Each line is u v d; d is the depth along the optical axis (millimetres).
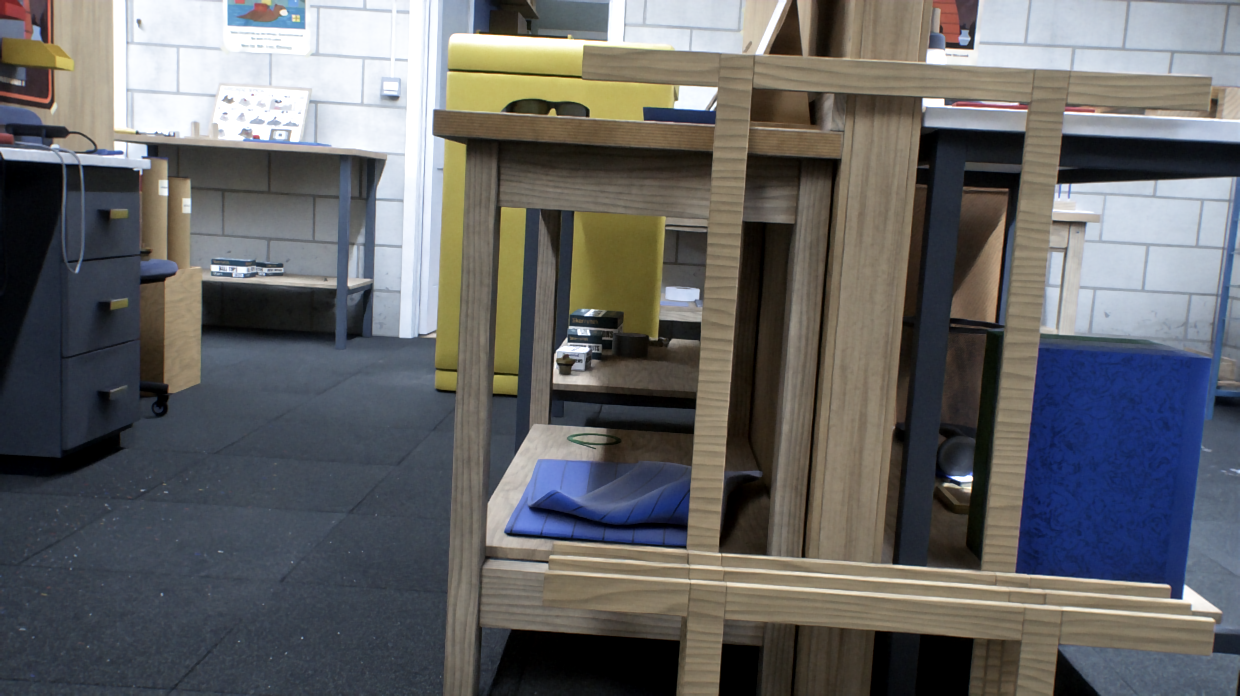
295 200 5952
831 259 1639
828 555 1677
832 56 1766
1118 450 1747
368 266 5903
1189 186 5780
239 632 2020
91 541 2465
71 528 2546
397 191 5927
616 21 5766
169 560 2371
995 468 1616
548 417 2780
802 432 1696
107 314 3096
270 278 5593
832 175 1649
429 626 2094
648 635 1762
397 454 3407
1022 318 1588
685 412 4356
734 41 5772
